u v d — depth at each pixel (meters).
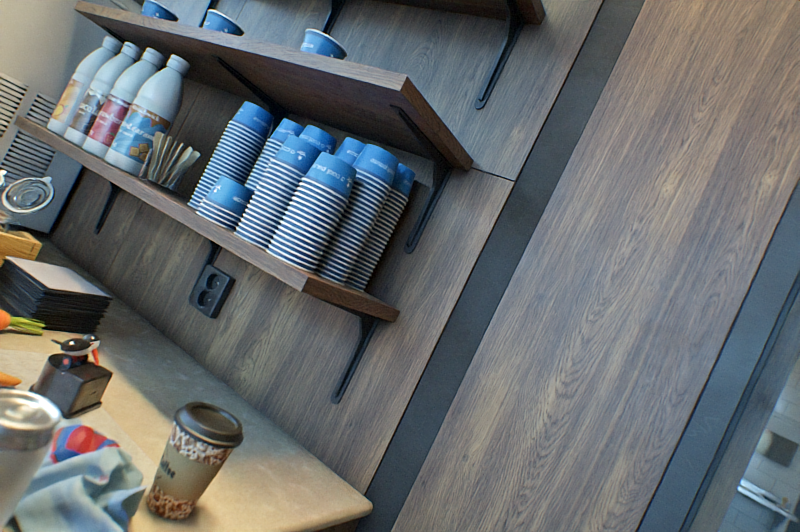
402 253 0.999
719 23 0.838
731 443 0.806
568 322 0.828
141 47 1.327
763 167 0.758
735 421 0.745
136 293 1.323
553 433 0.797
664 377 0.749
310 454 0.971
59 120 1.229
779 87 0.776
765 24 0.807
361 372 0.974
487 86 0.994
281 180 0.829
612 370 0.782
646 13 0.899
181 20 1.549
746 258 0.739
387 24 1.167
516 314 0.868
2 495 0.420
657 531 0.701
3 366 0.744
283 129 1.011
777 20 0.801
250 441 0.903
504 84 0.991
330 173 0.788
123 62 1.202
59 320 0.951
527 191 0.918
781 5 0.805
